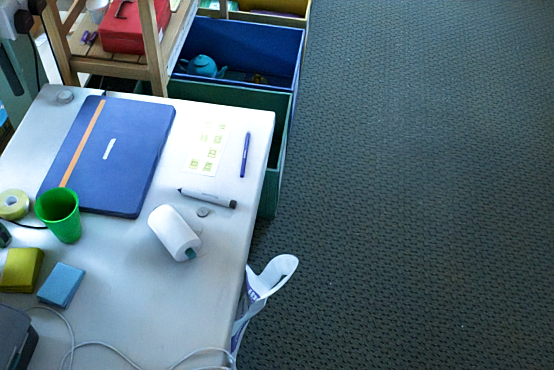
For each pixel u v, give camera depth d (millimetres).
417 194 2182
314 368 1741
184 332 1028
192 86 2129
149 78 1554
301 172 2225
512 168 2288
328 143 2327
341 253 2003
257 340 1790
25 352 950
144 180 1213
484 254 2025
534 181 2250
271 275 1547
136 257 1120
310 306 1871
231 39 2437
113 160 1244
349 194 2168
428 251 2023
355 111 2451
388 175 2235
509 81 2626
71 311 1043
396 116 2444
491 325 1854
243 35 2410
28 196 1201
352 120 2416
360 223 2087
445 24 2881
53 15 1418
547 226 2114
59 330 1018
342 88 2539
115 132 1296
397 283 1938
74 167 1227
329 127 2384
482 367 1763
